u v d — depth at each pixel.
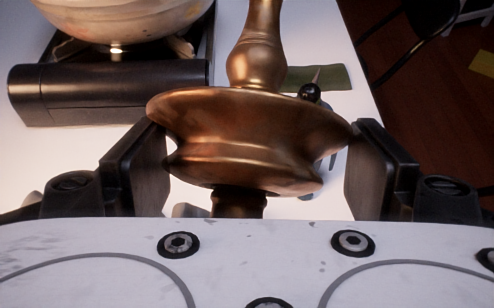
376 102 1.552
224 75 0.592
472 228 0.054
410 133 1.433
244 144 0.099
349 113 0.532
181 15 0.479
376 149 0.096
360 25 1.952
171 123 0.108
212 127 0.099
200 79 0.469
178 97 0.096
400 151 0.091
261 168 0.094
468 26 1.937
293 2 0.747
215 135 0.101
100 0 0.395
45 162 0.477
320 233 0.051
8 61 0.624
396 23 1.963
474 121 1.474
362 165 0.107
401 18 1.996
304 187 0.106
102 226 0.054
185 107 0.098
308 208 0.428
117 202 0.087
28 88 0.468
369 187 0.100
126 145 0.096
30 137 0.507
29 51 0.643
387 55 1.773
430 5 0.835
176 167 0.105
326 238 0.050
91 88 0.468
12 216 0.078
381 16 2.011
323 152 0.114
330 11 0.722
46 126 0.521
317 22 0.695
